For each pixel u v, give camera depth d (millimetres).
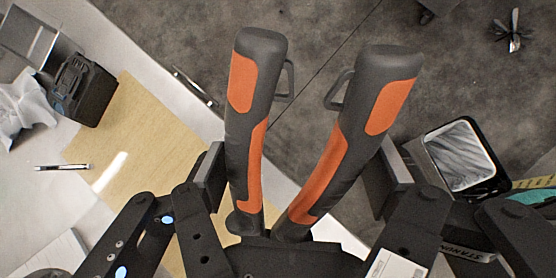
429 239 54
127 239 77
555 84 1031
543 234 56
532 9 1048
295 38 1264
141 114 438
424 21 1087
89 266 71
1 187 513
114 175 450
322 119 1235
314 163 1244
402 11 1156
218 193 111
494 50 1077
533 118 1047
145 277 87
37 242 492
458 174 950
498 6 1074
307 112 1251
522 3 1055
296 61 1263
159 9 1433
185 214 81
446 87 1117
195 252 63
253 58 72
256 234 147
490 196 776
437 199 68
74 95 395
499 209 63
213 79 1361
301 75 1257
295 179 1264
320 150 1237
